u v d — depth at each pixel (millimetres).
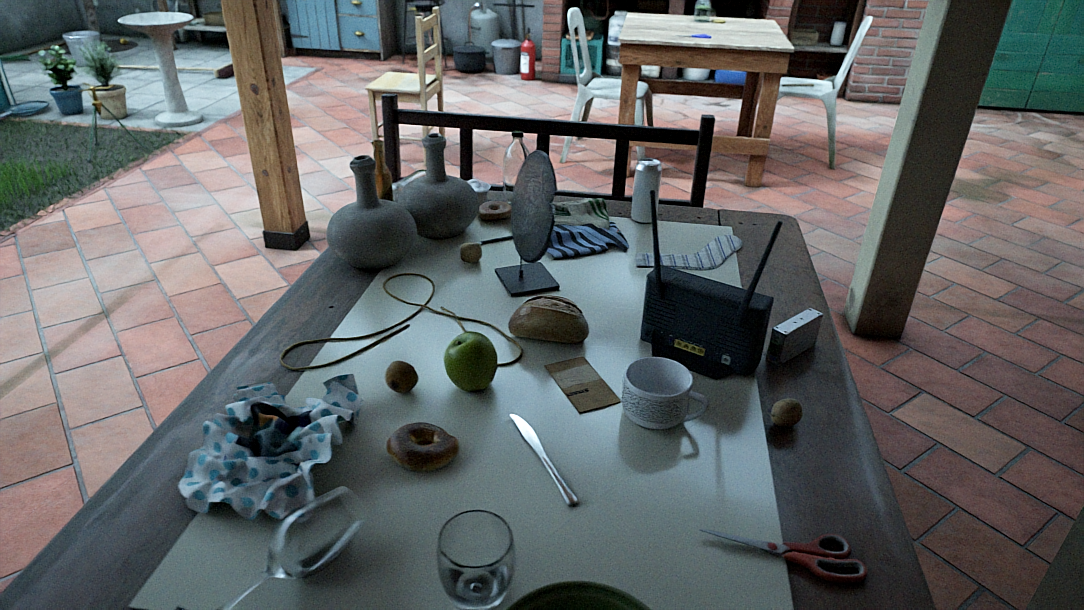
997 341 2926
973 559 1974
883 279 2800
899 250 2732
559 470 1091
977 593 1883
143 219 3718
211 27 6981
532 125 2376
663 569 939
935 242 3722
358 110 5504
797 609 898
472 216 1752
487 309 1487
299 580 911
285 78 6267
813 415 1225
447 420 1183
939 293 3264
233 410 1127
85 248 3423
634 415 1163
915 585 933
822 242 3688
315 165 4455
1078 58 5677
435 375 1288
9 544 1935
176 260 3342
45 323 2860
